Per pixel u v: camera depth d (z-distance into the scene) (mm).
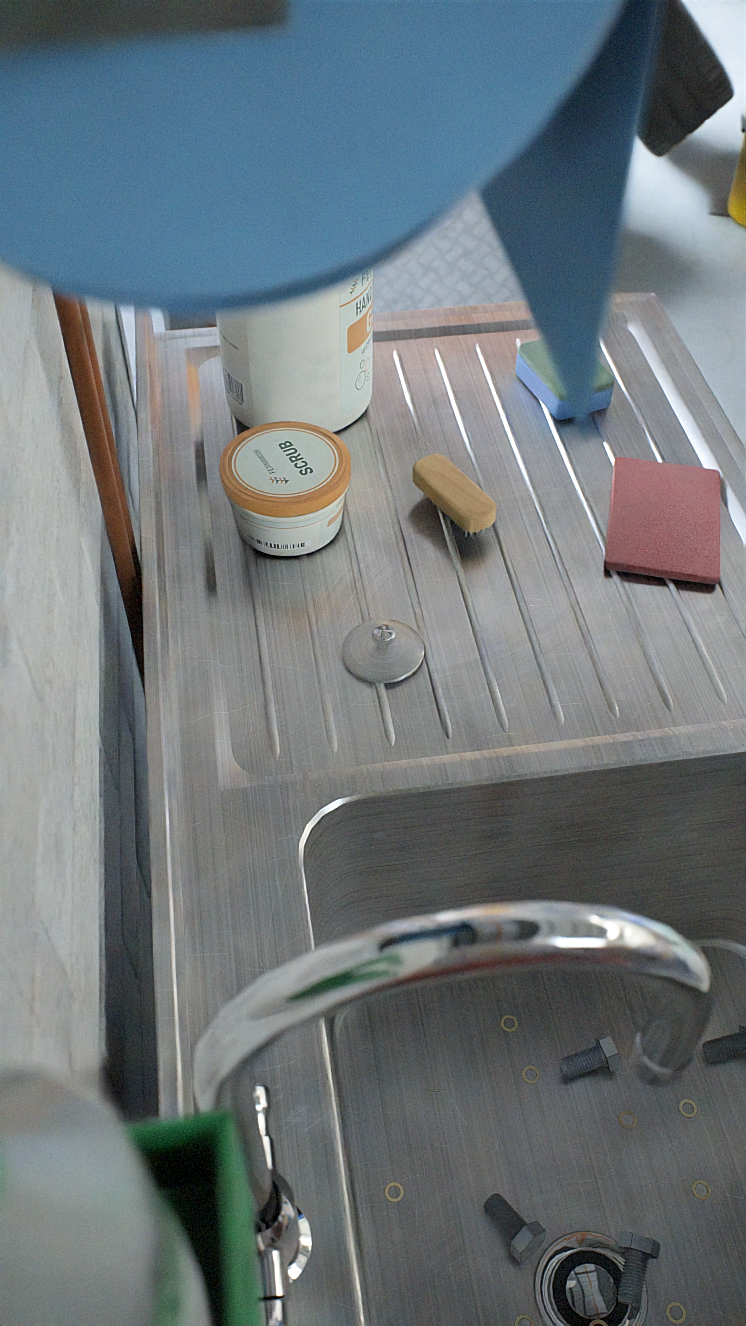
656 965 403
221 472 981
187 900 786
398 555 1017
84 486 881
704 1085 1004
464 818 883
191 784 849
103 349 1144
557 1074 1011
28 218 222
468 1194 945
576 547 1024
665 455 1108
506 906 388
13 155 213
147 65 204
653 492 1056
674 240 3099
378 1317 885
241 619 967
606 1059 994
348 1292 627
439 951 377
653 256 3044
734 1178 952
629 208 3214
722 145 3473
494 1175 955
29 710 570
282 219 230
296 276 241
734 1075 1010
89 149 214
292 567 1007
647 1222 930
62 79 204
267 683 917
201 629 950
